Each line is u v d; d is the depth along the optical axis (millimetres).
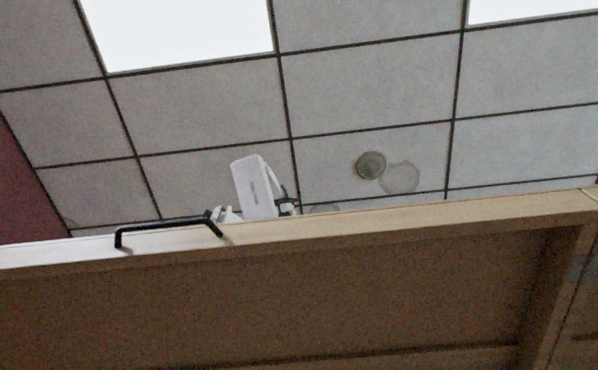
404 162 2713
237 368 525
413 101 2470
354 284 449
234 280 445
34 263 381
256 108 2495
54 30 2236
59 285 449
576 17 2199
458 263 431
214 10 2182
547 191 379
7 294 457
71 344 509
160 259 374
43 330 493
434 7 2172
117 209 2932
